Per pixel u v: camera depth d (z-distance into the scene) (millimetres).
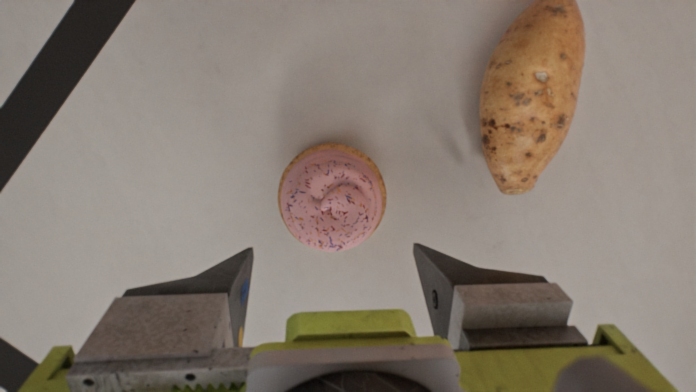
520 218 272
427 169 269
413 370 107
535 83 216
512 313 144
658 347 280
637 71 262
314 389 102
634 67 261
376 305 279
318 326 114
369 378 103
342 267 276
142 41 262
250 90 265
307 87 264
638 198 270
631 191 269
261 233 275
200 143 269
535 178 238
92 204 273
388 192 271
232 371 118
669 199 270
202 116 267
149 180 271
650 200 270
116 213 274
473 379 127
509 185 240
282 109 266
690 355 281
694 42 259
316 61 263
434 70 263
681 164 267
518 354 136
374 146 268
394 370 107
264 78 264
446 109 265
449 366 108
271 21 260
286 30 261
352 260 276
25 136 269
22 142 269
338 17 260
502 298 145
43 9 261
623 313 278
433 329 179
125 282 279
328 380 103
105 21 261
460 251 275
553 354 136
